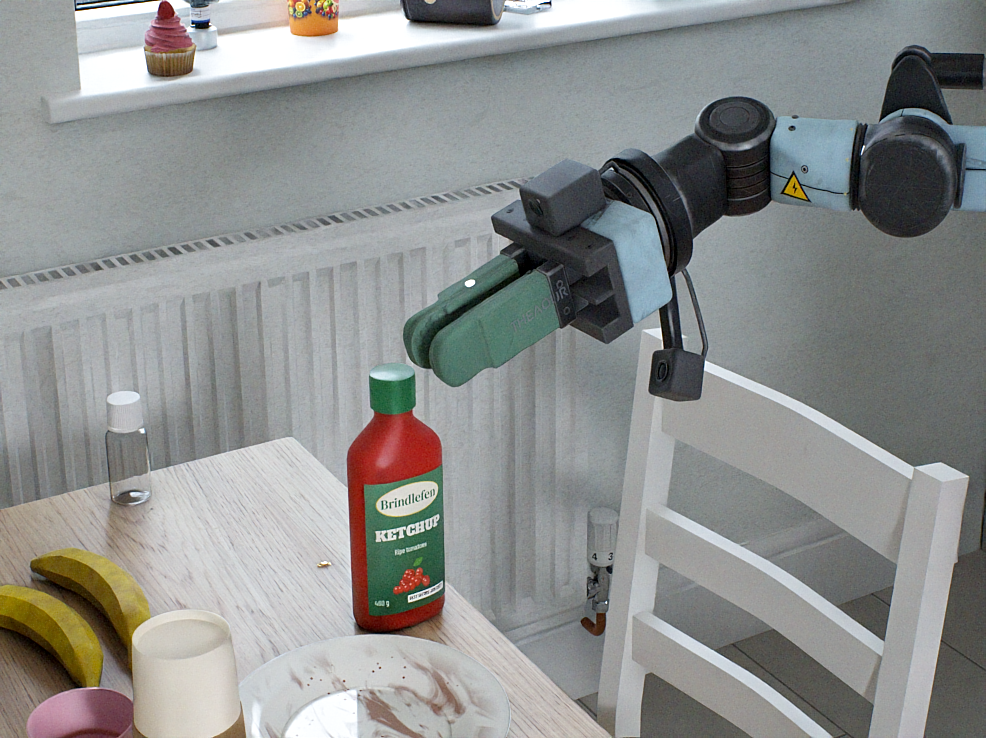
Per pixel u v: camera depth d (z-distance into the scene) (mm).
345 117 2230
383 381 1293
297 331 2197
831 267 2728
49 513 1540
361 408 2270
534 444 2430
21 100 2013
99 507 1549
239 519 1524
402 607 1345
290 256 2155
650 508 1664
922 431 2940
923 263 2828
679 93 2484
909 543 1382
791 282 2695
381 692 1266
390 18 2369
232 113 2150
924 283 2842
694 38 2470
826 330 2761
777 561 2830
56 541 1493
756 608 1571
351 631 1354
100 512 1540
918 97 1001
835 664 1482
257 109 2166
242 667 1310
